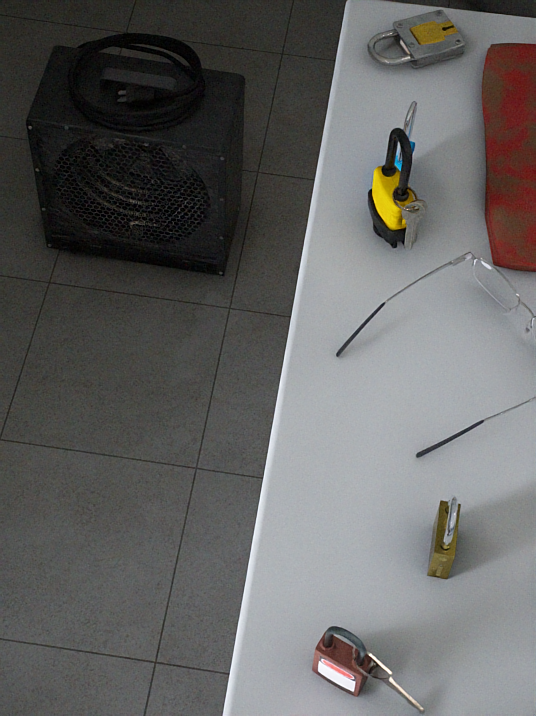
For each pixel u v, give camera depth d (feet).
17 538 5.975
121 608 5.795
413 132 3.637
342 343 3.213
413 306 3.287
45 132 6.250
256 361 6.585
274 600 2.814
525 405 3.126
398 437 3.062
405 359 3.192
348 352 3.198
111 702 5.552
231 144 6.253
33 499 6.092
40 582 5.854
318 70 7.817
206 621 5.772
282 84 7.739
